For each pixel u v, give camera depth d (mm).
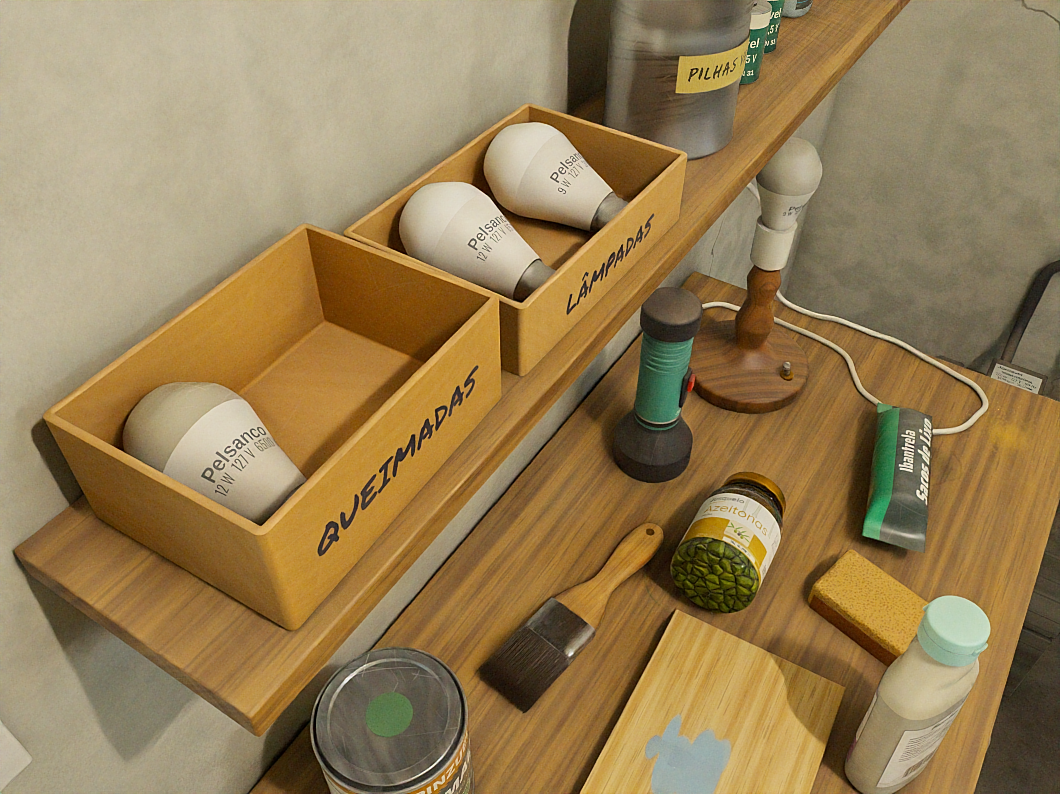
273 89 453
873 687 763
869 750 661
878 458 889
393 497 423
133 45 378
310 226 486
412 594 828
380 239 546
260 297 476
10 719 465
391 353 513
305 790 701
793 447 956
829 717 725
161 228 427
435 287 462
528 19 624
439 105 575
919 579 840
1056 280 1475
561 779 708
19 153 354
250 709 366
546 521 886
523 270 518
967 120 1403
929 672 598
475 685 763
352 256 481
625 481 922
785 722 722
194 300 462
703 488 916
